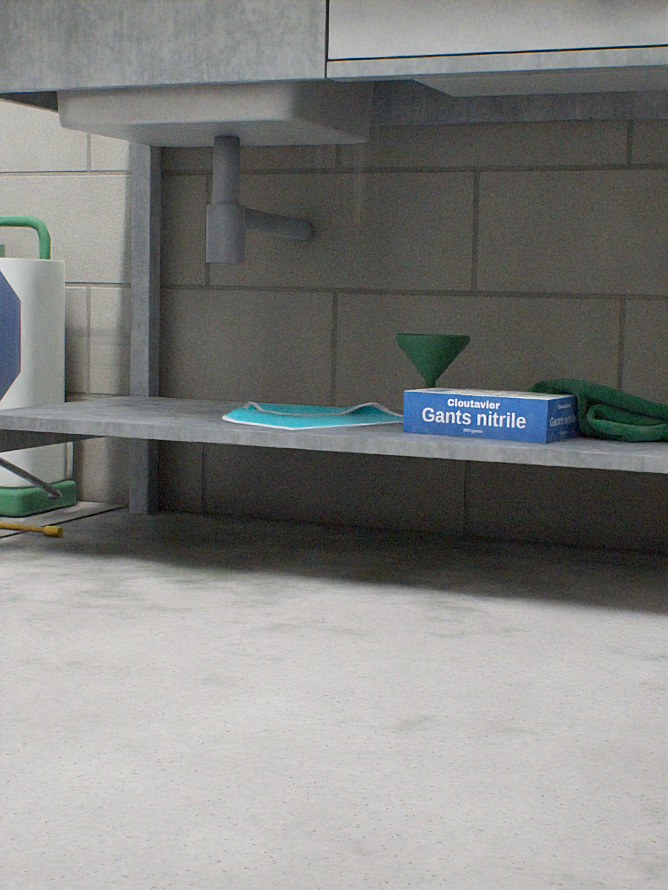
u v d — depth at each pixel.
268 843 1.110
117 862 1.067
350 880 1.043
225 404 2.527
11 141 2.818
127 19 2.047
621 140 2.369
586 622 1.887
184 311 2.705
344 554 2.338
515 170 2.441
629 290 2.385
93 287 2.776
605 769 1.301
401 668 1.636
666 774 1.291
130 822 1.147
